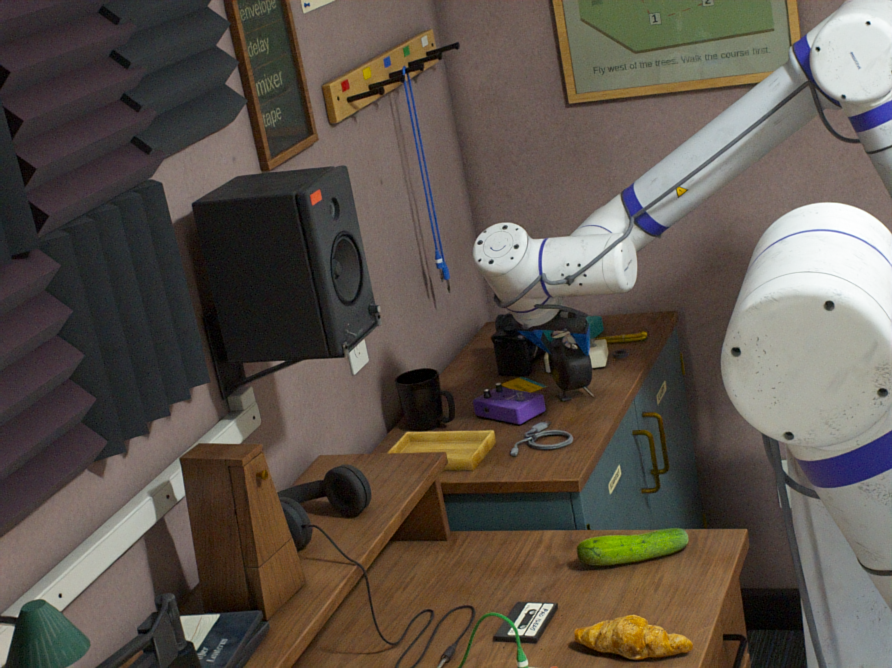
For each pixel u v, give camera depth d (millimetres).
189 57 2326
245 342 2284
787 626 3529
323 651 2301
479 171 3400
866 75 2250
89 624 2036
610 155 3290
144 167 2139
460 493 2653
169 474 2200
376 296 2941
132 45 2160
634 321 3266
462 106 3360
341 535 2324
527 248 2577
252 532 2078
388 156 3031
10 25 1894
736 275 3291
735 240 3265
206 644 2010
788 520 1375
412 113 3157
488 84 3323
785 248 1272
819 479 1247
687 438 3323
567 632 2227
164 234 2192
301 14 2714
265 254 2221
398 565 2523
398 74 2999
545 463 2654
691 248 3303
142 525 2114
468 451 2748
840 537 1411
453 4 3286
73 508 2018
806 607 1398
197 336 2244
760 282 1222
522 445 2746
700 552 2383
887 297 1212
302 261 2205
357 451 2824
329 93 2768
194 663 1597
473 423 2885
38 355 1934
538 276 2588
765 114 2468
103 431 2038
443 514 2564
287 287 2228
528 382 3033
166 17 2259
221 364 2378
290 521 2265
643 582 2326
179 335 2233
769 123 2504
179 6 2272
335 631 2352
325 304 2218
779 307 1172
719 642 2296
